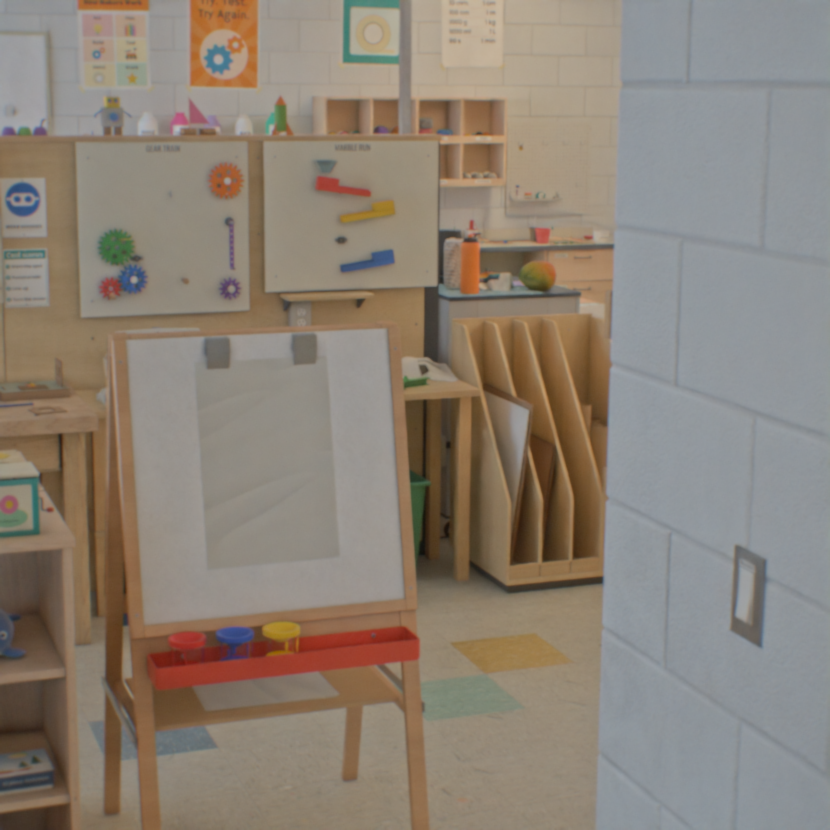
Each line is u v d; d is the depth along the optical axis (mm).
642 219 2307
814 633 1968
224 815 4137
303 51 10547
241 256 5946
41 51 9983
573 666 5219
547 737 4648
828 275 1898
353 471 3799
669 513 2285
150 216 5808
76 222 5754
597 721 4769
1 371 5760
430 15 10787
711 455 2169
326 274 6067
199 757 4492
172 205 5827
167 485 3654
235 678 3599
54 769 3513
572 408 6170
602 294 11143
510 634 5520
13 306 5730
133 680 3627
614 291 2399
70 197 5731
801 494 1976
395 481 3832
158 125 10318
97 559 5622
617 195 2373
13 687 3699
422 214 6151
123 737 4625
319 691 3893
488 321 6274
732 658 2149
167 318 5926
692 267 2186
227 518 3697
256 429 3724
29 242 5712
